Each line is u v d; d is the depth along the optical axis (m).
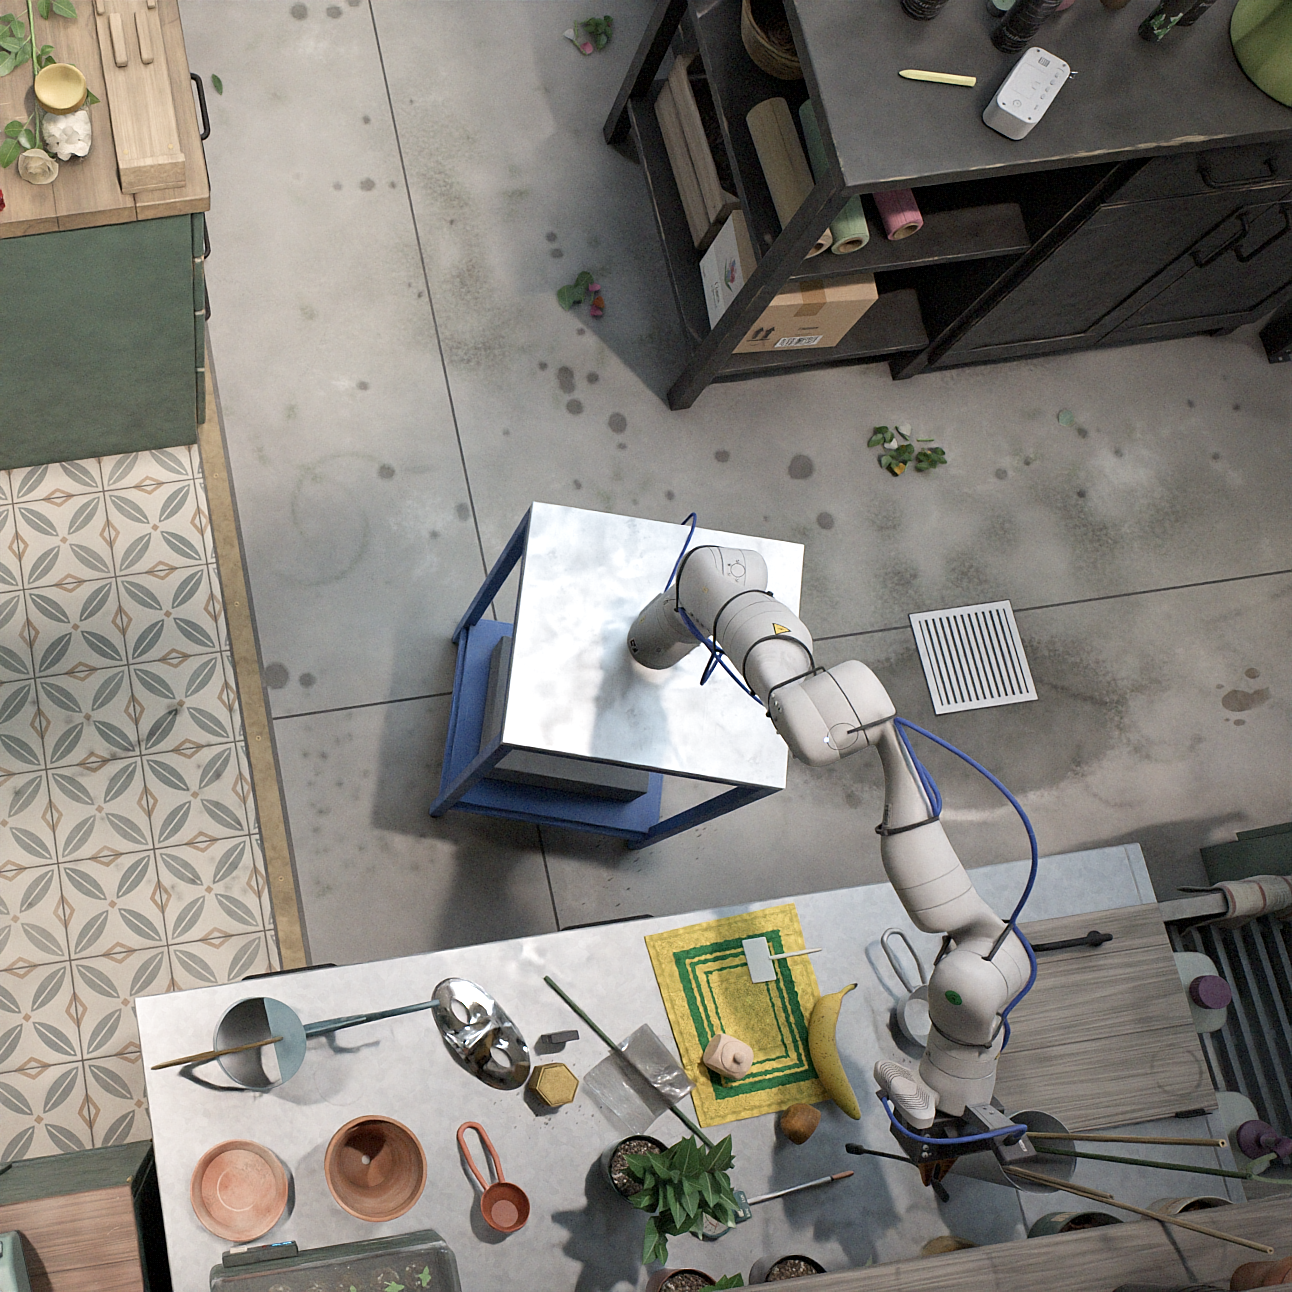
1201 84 2.134
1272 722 2.820
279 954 2.687
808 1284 1.413
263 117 3.104
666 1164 1.571
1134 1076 1.799
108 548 2.869
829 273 2.457
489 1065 1.798
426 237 3.042
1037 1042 1.807
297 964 2.681
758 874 2.735
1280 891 2.304
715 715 2.052
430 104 3.117
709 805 2.279
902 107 2.118
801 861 2.742
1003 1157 1.385
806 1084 1.804
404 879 2.723
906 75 2.121
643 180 3.081
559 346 2.987
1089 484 2.932
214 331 2.984
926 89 2.125
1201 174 2.244
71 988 2.667
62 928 2.693
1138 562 2.894
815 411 2.961
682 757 2.037
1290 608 2.875
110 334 2.416
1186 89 2.132
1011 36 2.111
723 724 2.049
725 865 2.738
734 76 2.542
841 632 2.850
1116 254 2.509
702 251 2.864
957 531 2.904
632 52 3.155
